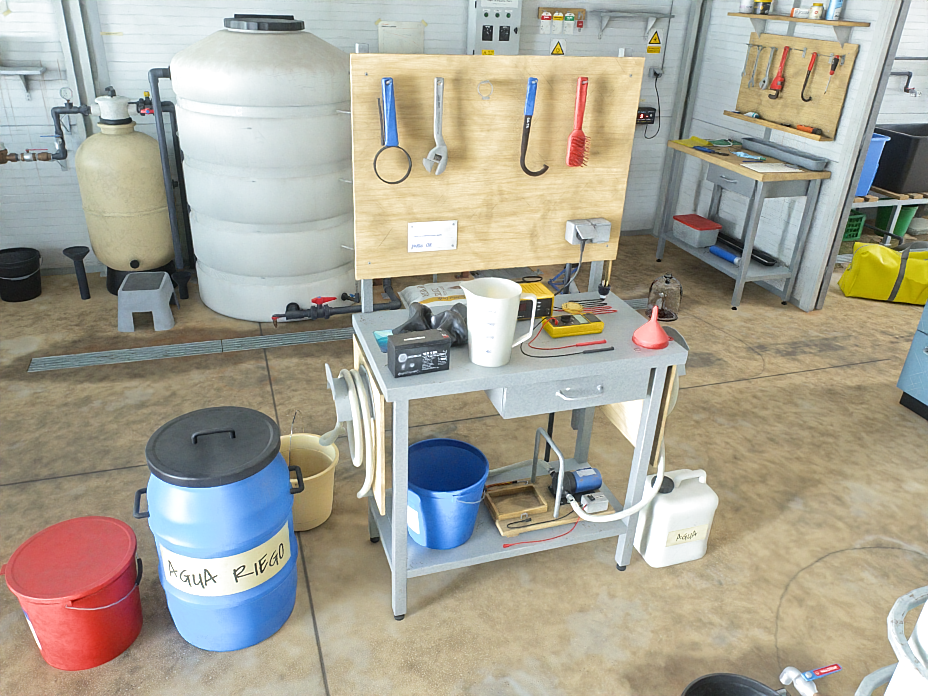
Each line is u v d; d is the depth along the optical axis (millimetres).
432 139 2019
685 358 2083
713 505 2438
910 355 3430
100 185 3999
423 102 1966
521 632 2231
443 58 1932
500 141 2084
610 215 2307
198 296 4400
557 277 4728
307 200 3856
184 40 4257
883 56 3911
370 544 2548
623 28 5052
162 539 1941
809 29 4319
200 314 4173
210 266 4068
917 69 5985
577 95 2055
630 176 5588
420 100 1962
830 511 2817
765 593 2418
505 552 2262
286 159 3717
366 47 1889
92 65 4169
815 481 2986
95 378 3484
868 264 4698
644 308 4522
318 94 3667
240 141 3647
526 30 4849
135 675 2040
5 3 3917
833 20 4023
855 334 4303
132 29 4152
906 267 4648
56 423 3133
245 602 2031
